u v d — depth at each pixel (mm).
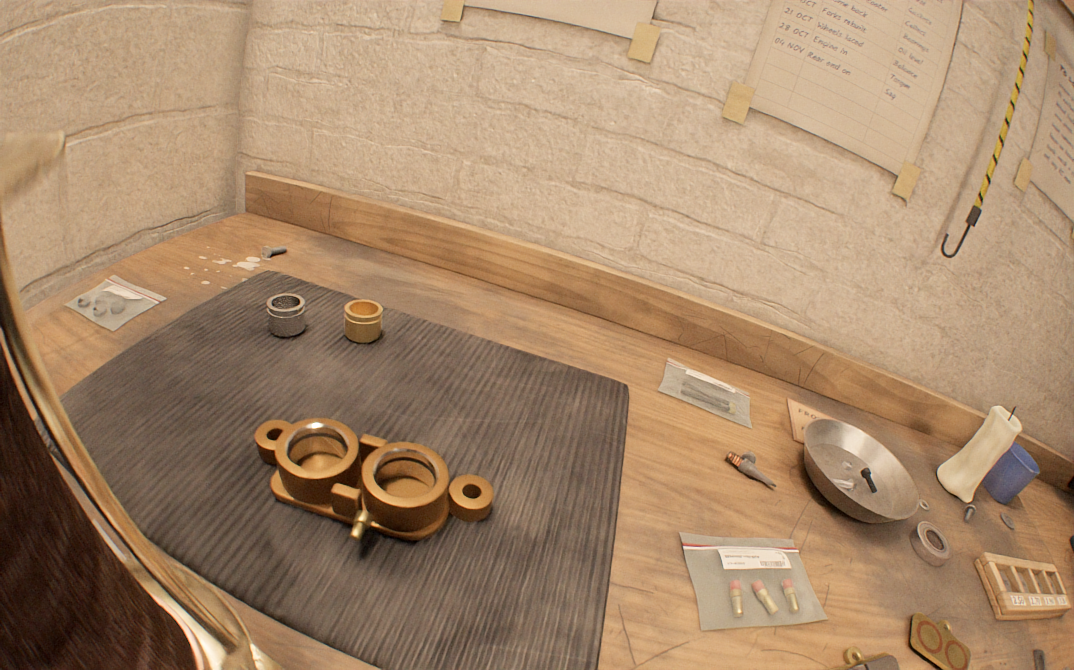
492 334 439
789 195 434
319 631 170
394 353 365
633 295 509
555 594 222
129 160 360
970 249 401
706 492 323
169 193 443
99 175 325
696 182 451
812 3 326
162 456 212
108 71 269
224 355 302
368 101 470
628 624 219
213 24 377
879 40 325
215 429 244
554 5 384
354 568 203
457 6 398
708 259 489
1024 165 327
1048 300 389
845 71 353
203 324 324
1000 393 470
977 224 385
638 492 308
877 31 320
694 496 317
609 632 212
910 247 423
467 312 463
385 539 223
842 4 317
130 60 291
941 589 271
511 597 214
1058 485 486
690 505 308
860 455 393
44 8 117
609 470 314
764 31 355
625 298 512
